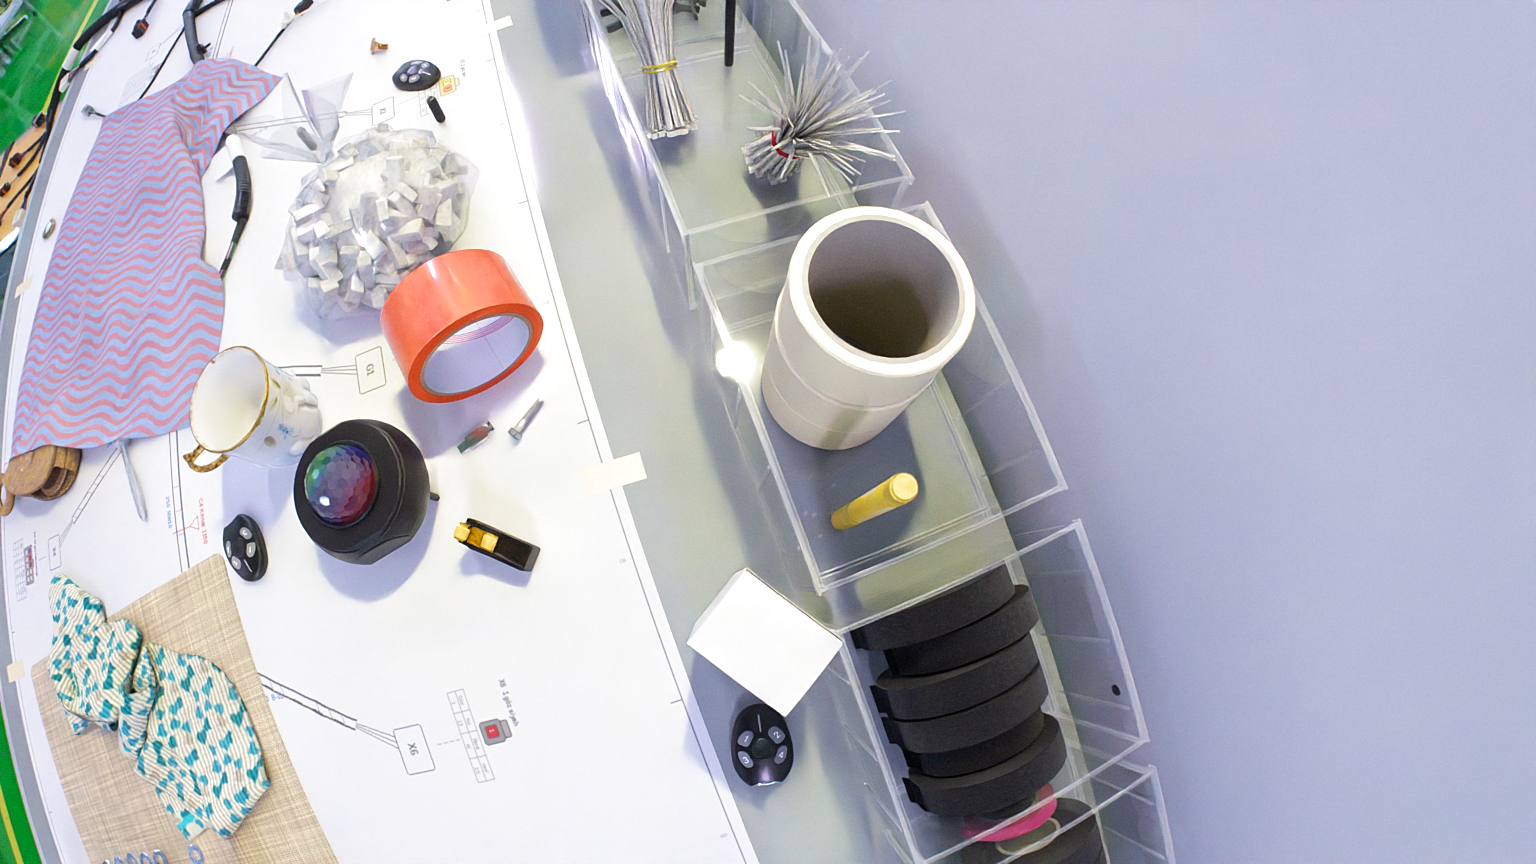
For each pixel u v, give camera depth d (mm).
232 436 365
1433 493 110
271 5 562
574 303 440
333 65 518
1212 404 211
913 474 409
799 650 250
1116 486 294
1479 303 83
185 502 395
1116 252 242
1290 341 162
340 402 418
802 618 254
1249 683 211
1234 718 223
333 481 319
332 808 340
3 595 361
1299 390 163
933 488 406
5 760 1025
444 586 385
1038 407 350
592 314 437
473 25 525
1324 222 132
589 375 425
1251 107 142
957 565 393
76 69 569
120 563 379
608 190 466
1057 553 373
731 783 356
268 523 393
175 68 542
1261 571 199
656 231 456
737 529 399
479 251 359
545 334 432
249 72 516
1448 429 102
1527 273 64
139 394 418
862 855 341
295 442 372
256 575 374
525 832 343
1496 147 62
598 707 367
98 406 408
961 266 282
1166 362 233
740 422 417
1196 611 246
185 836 315
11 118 1855
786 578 391
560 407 418
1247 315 179
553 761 357
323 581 384
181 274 424
